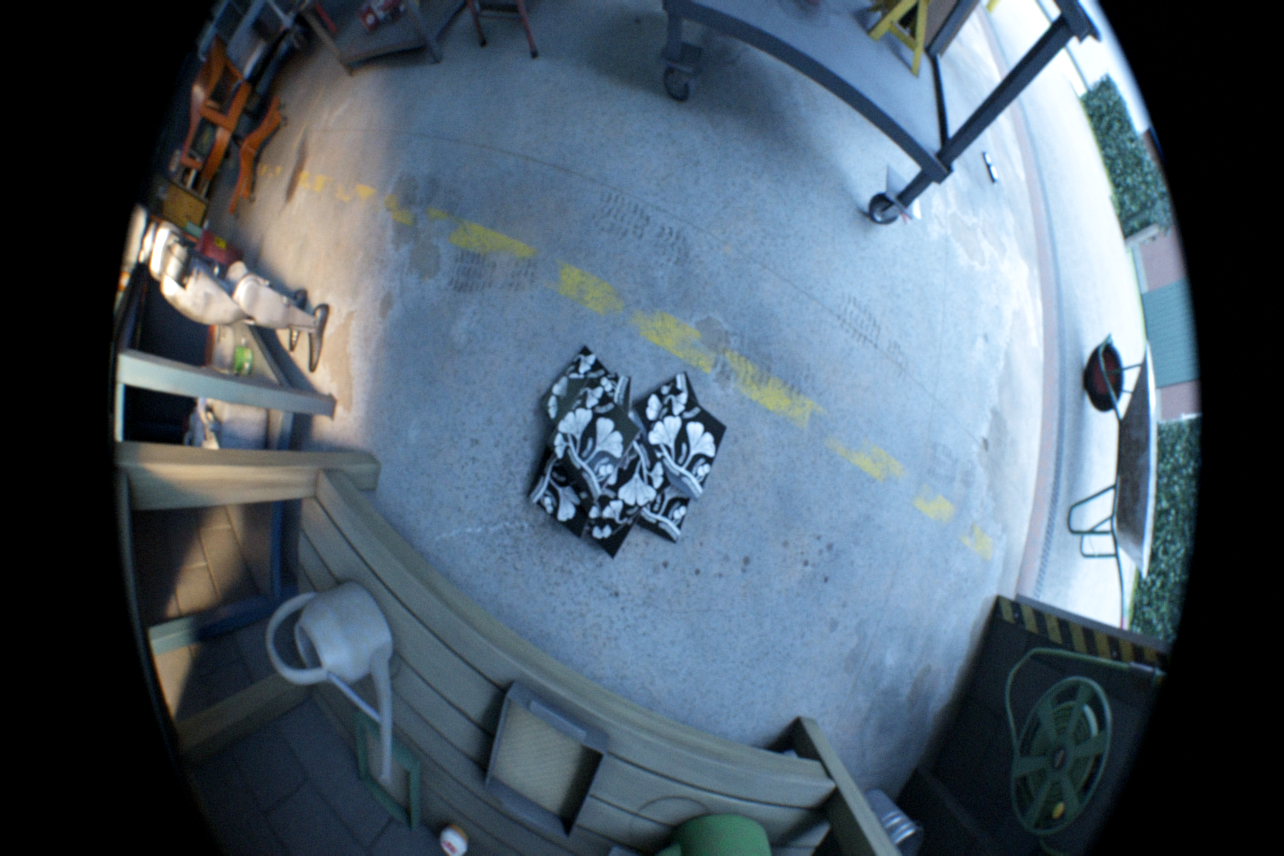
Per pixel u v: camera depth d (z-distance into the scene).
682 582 0.718
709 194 0.762
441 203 0.763
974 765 0.501
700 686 0.705
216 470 0.197
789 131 0.775
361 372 0.740
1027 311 0.761
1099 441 0.738
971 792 0.453
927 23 0.609
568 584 0.717
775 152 0.770
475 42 0.800
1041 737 0.254
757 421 0.735
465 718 0.469
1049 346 0.752
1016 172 0.802
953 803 0.463
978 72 0.840
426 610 0.477
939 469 0.730
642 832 0.457
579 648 0.709
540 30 0.798
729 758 0.497
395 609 0.476
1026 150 0.817
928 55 0.484
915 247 0.762
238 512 0.496
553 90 0.781
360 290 0.753
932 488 0.727
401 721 0.463
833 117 0.781
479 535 0.721
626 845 0.460
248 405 0.385
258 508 0.499
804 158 0.770
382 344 0.744
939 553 0.718
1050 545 0.712
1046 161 0.835
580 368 0.724
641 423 0.687
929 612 0.710
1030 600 0.621
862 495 0.727
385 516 0.721
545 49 0.792
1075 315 0.774
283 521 0.713
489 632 0.514
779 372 0.741
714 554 0.721
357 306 0.750
